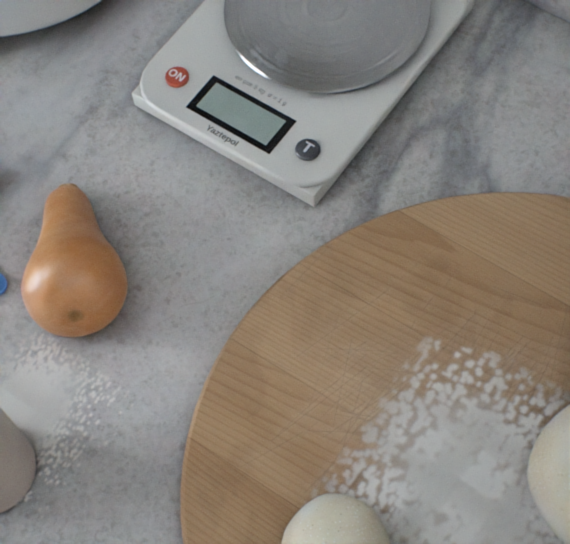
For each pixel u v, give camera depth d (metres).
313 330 0.957
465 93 1.061
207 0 1.082
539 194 0.998
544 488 0.865
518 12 1.094
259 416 0.929
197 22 1.073
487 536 0.884
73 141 1.056
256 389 0.938
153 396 0.957
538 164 1.029
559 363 0.937
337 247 0.986
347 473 0.907
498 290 0.965
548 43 1.079
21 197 1.035
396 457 0.912
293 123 1.025
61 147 1.054
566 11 1.077
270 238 1.010
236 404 0.934
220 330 0.978
